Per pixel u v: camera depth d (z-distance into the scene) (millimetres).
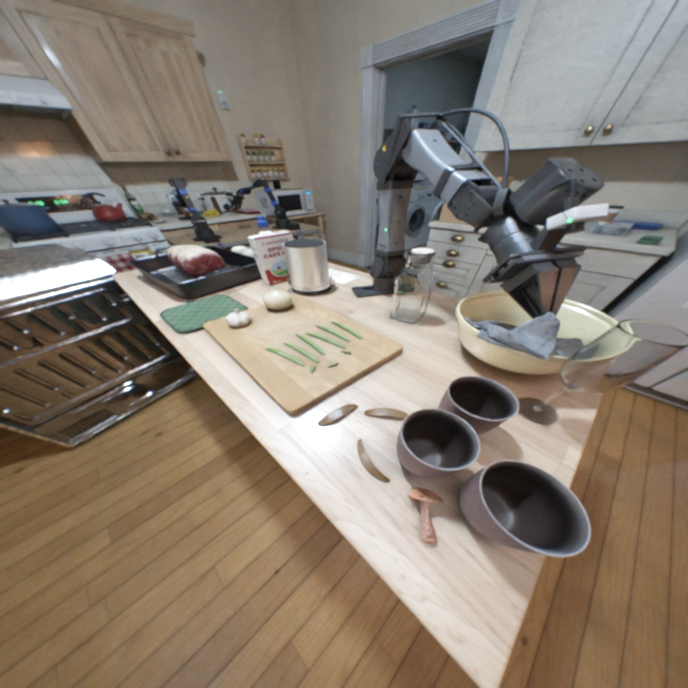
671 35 927
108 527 912
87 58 1356
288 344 496
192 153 1872
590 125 1176
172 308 665
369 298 714
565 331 470
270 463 1099
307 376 425
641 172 1338
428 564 233
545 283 303
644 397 1365
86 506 971
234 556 836
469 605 211
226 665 652
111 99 1487
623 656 651
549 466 307
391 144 442
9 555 850
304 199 2605
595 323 426
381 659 655
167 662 658
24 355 894
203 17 1714
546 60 1145
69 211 1781
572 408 379
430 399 399
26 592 774
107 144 1581
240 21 1835
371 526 259
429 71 3109
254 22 1885
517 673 632
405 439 327
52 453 1160
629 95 1061
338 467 311
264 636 691
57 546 868
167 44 1507
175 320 610
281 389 401
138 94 1542
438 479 297
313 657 660
